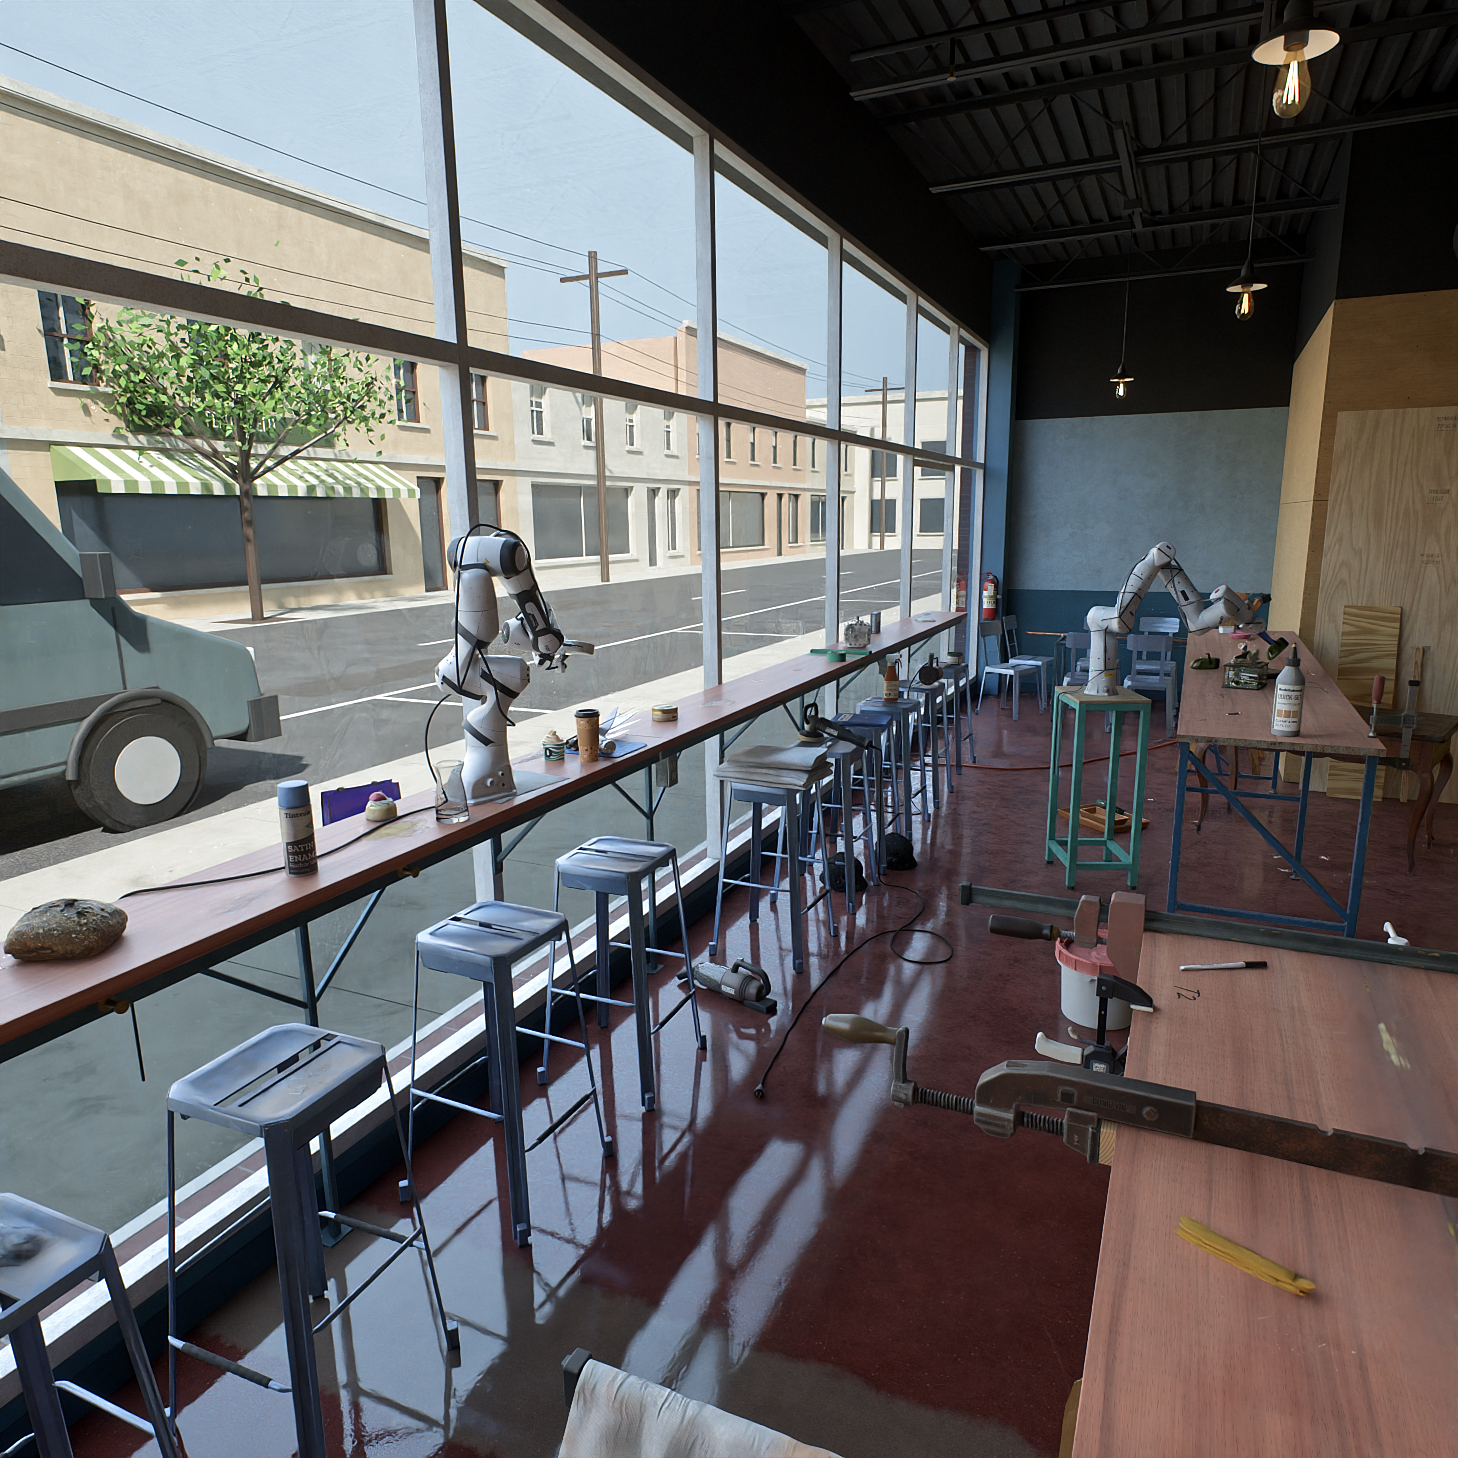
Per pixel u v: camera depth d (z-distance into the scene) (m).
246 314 2.239
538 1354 2.212
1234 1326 0.937
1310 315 7.700
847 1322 2.289
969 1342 2.229
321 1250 2.353
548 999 3.241
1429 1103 1.285
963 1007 3.748
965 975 4.009
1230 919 4.527
